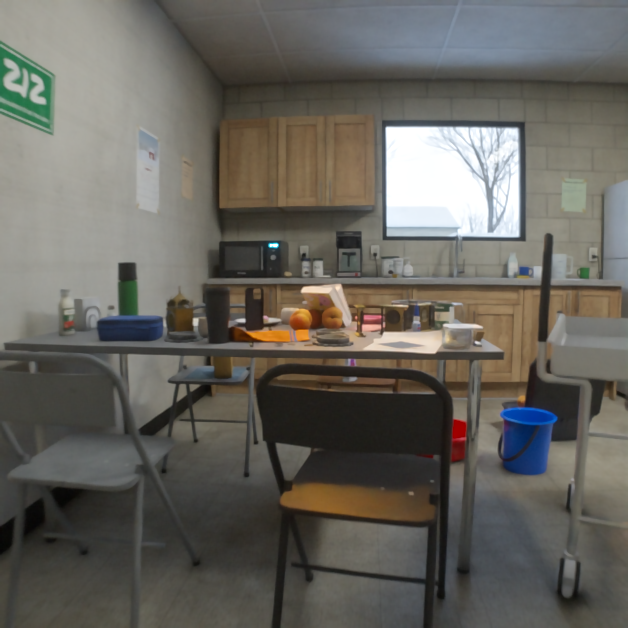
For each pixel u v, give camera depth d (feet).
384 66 12.321
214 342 5.059
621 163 12.813
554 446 8.563
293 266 13.877
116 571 4.862
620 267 11.919
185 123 10.874
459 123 13.242
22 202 5.502
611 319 6.430
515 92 12.935
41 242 5.904
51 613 4.140
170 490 6.920
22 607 4.194
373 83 13.273
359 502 3.524
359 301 11.903
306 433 3.178
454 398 12.056
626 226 11.573
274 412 3.251
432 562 3.352
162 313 9.869
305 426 3.177
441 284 11.957
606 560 4.964
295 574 4.945
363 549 5.435
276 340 5.220
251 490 7.005
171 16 9.492
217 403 11.748
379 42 10.913
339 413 3.092
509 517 6.064
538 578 4.732
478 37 10.472
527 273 12.587
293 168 12.608
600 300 11.366
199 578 4.825
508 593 4.520
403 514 3.327
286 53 11.509
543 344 4.342
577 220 13.059
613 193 12.192
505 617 4.174
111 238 7.730
